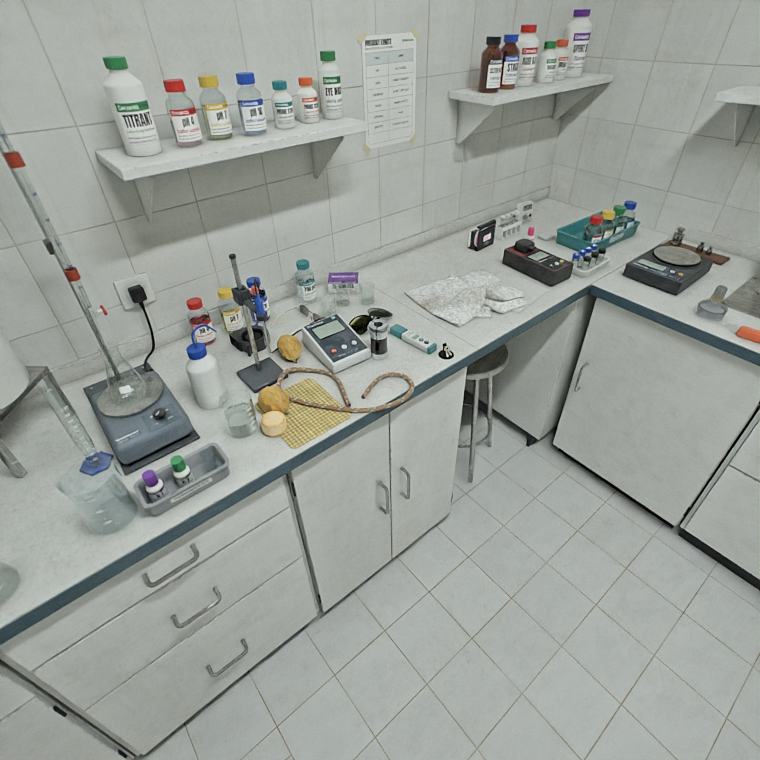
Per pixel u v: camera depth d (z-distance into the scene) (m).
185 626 1.097
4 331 1.087
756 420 1.397
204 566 1.037
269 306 1.504
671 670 1.470
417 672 1.474
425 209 1.780
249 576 1.167
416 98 1.509
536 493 1.990
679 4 1.589
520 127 1.901
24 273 1.057
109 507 0.840
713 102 1.622
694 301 1.493
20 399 0.973
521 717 1.379
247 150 1.048
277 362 1.277
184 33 1.034
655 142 1.805
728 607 1.616
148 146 0.975
